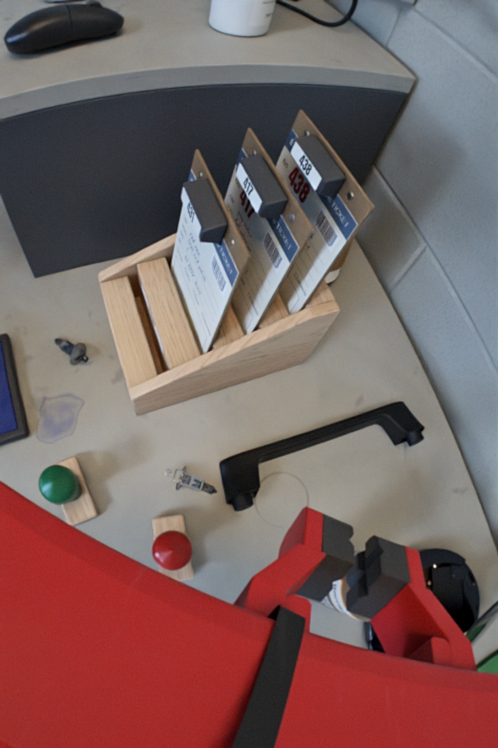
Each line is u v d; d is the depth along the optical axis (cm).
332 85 33.6
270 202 25.6
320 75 32.0
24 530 5.6
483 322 38.4
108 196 37.7
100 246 43.9
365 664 5.6
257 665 5.1
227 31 30.7
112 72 25.9
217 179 41.1
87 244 42.8
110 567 5.8
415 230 44.7
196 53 28.7
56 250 41.6
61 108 26.8
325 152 26.4
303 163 26.6
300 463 41.0
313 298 35.2
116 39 28.5
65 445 37.6
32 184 32.4
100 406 39.8
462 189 36.0
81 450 37.7
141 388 35.3
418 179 41.4
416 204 43.1
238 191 32.0
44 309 42.9
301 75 31.6
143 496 37.1
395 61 35.3
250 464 37.6
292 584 7.8
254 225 31.0
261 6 28.4
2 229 46.2
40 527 5.8
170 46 28.8
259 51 30.4
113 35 28.9
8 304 42.4
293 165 30.6
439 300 44.1
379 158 46.4
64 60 26.2
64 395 39.6
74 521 33.4
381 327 49.5
